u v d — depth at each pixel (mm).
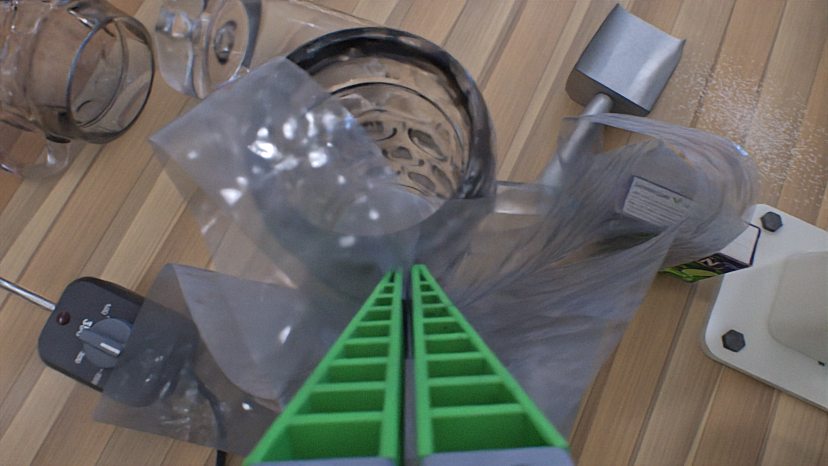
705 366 364
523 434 82
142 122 402
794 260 359
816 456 350
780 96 412
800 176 397
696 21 427
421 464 70
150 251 379
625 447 351
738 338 350
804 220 389
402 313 141
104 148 397
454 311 126
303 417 82
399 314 126
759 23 428
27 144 397
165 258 378
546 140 401
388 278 157
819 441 352
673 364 364
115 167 393
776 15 430
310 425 81
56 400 354
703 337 361
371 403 91
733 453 350
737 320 357
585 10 428
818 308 319
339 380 101
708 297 375
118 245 380
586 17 427
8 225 382
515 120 405
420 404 84
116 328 312
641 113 374
